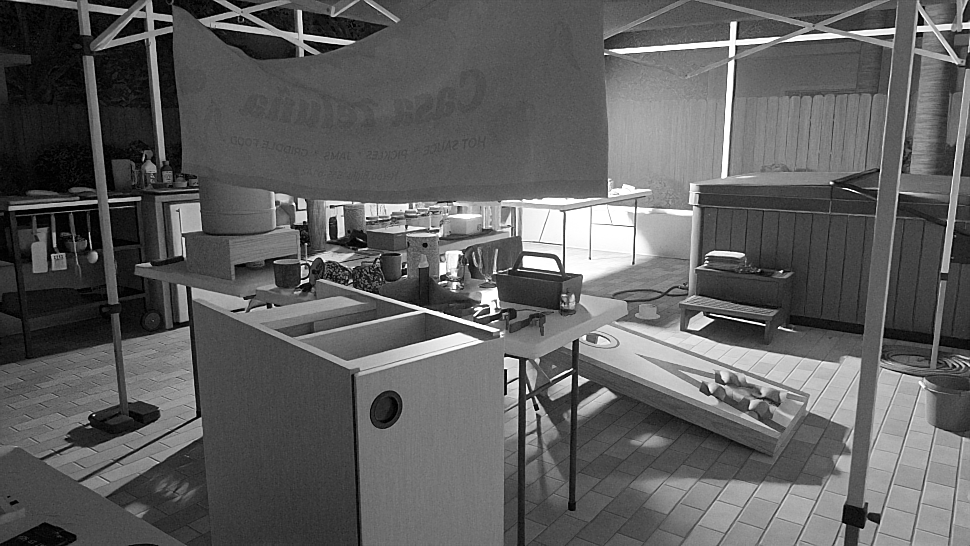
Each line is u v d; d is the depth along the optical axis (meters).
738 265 4.725
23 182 11.300
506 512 2.446
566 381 3.736
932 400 3.139
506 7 1.763
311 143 2.309
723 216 4.992
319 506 1.449
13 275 4.598
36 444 2.988
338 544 1.410
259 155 2.376
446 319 1.645
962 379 3.210
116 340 3.130
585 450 2.923
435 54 1.931
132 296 4.590
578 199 6.014
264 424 1.598
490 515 1.577
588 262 7.181
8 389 3.633
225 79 2.483
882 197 1.301
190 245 2.831
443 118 1.978
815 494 2.564
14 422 3.217
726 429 2.956
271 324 1.655
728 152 6.985
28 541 0.958
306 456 1.464
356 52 1.922
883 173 1.294
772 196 4.749
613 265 7.016
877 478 2.682
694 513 2.437
